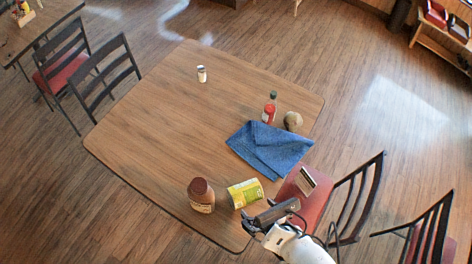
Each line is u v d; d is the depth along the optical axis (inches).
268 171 38.04
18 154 68.41
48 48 50.16
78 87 84.41
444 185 67.83
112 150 39.06
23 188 62.40
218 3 113.73
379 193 67.08
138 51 94.63
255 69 49.47
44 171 66.28
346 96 86.23
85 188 64.83
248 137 40.72
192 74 48.20
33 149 69.94
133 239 58.61
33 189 62.71
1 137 71.26
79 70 44.81
